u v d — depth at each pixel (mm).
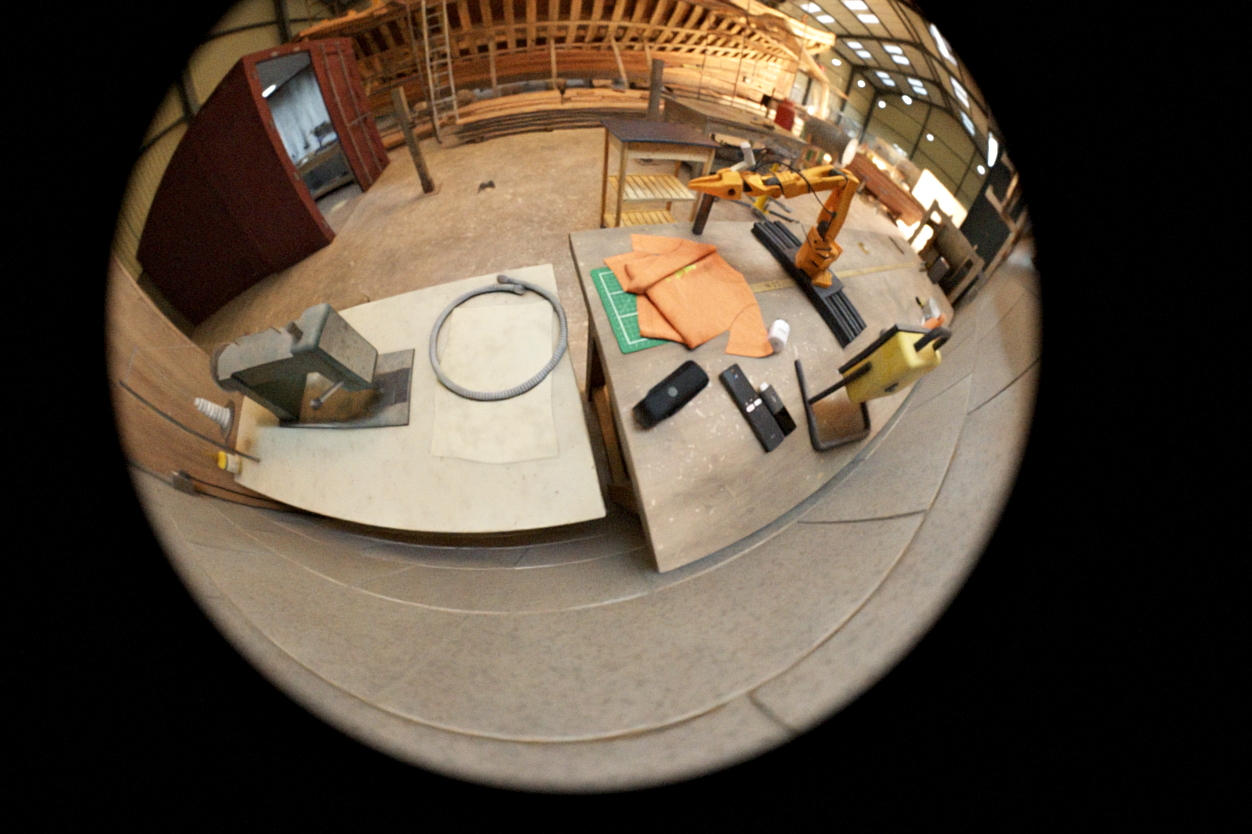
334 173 3148
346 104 1978
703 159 1209
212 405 211
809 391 327
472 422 452
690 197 1439
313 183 2938
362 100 2284
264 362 258
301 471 353
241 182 979
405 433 437
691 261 487
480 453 421
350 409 450
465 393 468
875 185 2835
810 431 298
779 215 2091
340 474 371
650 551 260
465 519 356
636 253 505
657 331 402
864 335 390
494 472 406
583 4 3016
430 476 394
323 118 2230
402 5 1529
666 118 2586
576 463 415
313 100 1854
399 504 357
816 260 406
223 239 1268
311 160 2374
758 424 308
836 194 294
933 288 505
